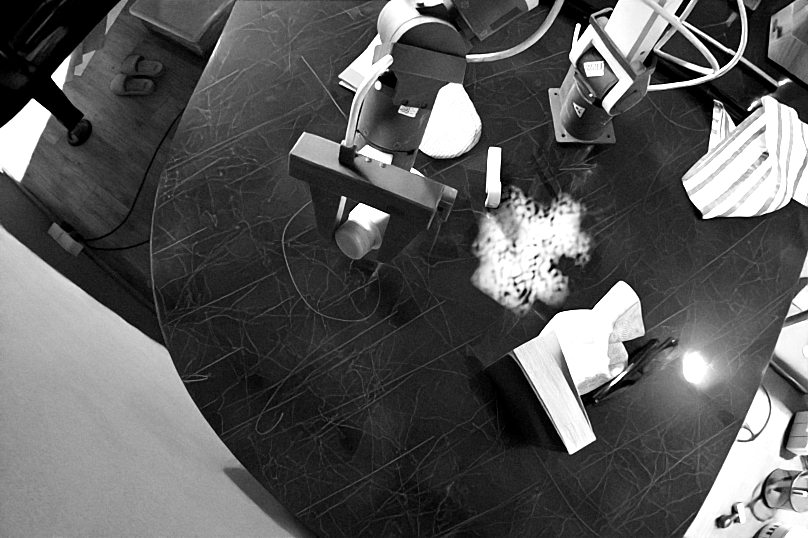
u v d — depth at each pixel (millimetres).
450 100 747
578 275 696
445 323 682
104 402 614
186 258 703
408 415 656
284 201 721
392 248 536
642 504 626
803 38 680
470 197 721
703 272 697
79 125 1839
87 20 1158
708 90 741
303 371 669
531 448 646
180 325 682
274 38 785
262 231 711
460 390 663
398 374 668
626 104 624
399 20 380
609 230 710
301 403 660
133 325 1213
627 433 648
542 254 703
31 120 1914
